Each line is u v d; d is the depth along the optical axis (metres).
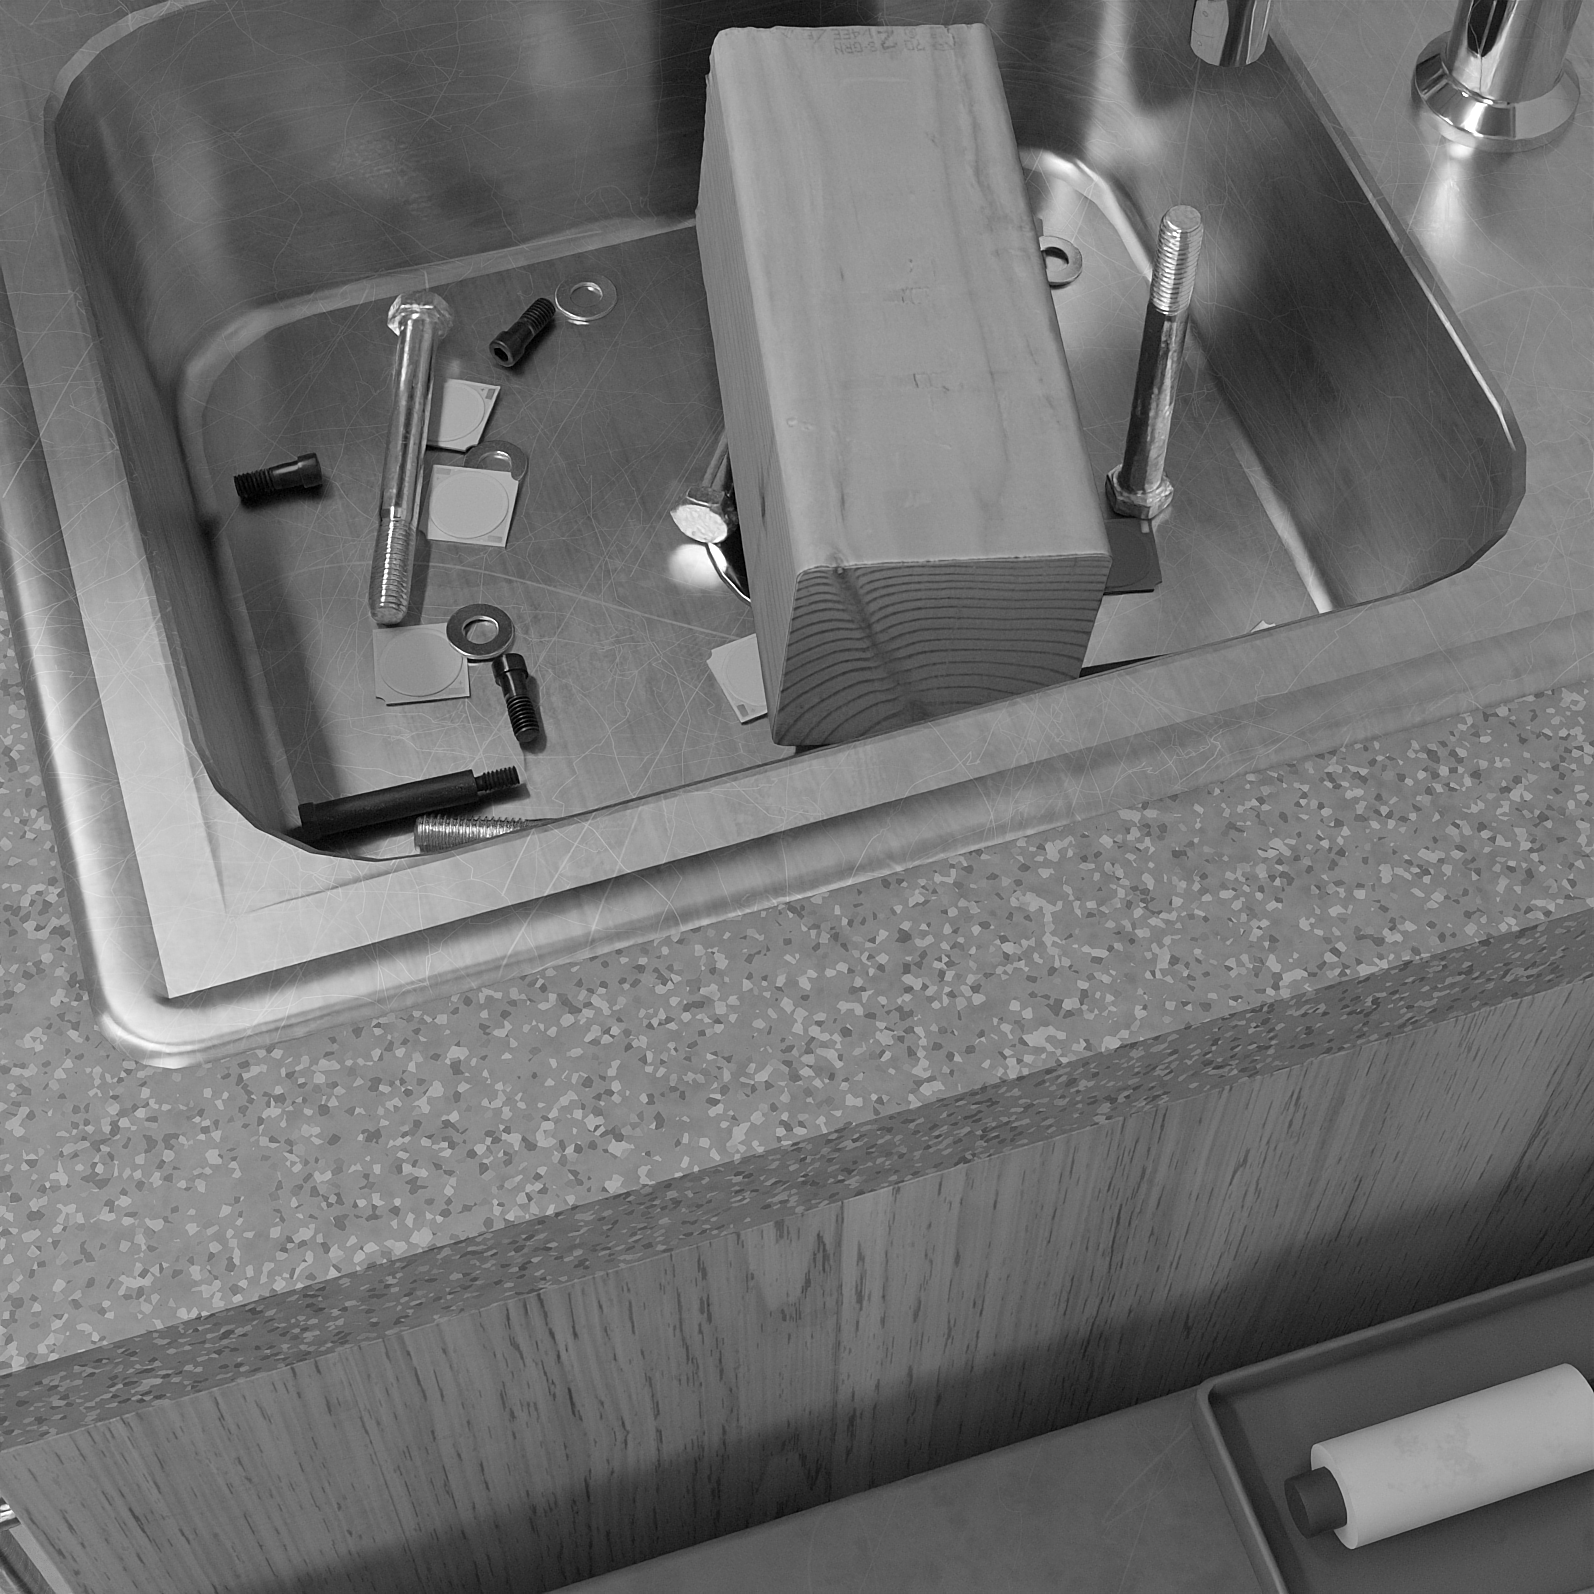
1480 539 0.752
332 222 0.903
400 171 0.896
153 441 0.802
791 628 0.760
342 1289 0.614
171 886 0.658
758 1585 0.731
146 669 0.693
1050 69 0.937
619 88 0.898
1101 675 0.693
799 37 0.846
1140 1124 0.680
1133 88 0.918
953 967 0.650
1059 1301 0.765
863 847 0.663
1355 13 0.823
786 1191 0.646
